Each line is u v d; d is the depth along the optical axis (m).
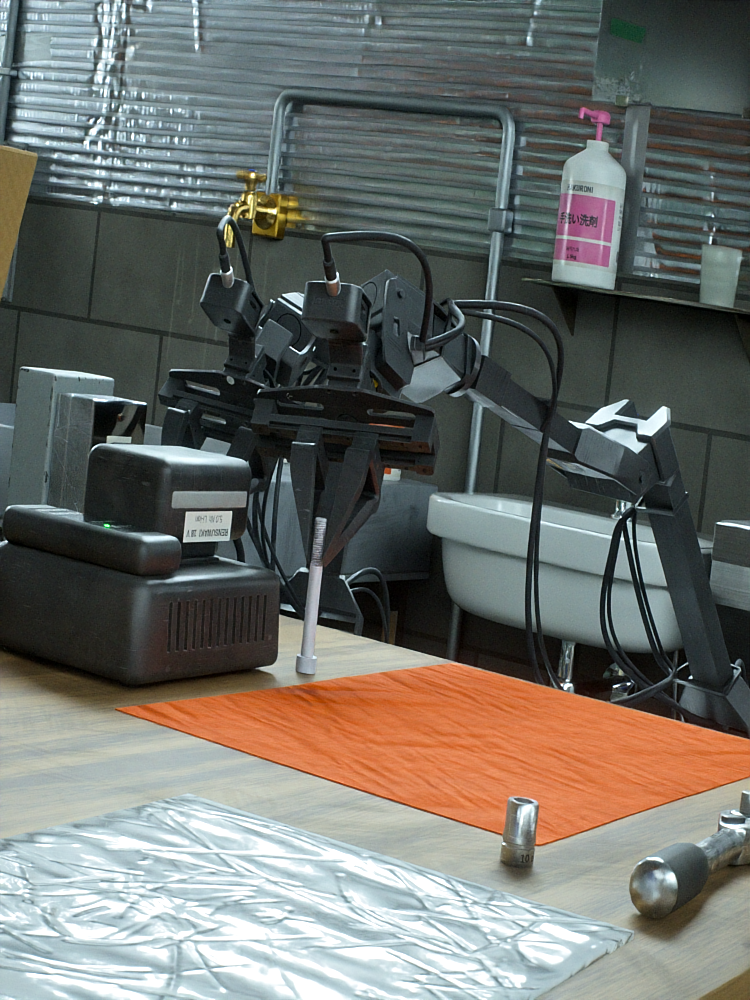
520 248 3.483
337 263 3.702
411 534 3.476
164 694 1.319
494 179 3.513
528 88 3.475
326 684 1.445
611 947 0.906
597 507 3.396
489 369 1.646
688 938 0.938
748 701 1.870
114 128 4.014
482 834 1.081
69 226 4.081
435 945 0.869
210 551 1.454
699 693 1.895
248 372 1.749
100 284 4.032
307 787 1.125
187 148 3.906
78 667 1.325
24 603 1.348
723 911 0.996
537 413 1.688
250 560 3.057
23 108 4.159
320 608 2.100
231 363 1.756
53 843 0.928
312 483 1.489
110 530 1.325
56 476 1.712
